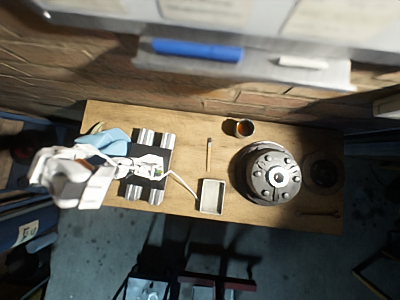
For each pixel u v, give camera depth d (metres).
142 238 1.227
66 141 1.318
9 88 0.492
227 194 0.445
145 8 0.127
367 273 1.207
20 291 1.096
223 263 1.208
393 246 1.229
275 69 0.157
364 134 1.346
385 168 1.267
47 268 1.194
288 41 0.143
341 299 1.183
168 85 0.305
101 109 0.473
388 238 1.238
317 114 0.366
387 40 0.128
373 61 0.155
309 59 0.158
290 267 1.208
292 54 0.159
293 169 0.375
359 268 1.211
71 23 0.156
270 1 0.109
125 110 0.473
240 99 0.331
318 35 0.131
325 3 0.105
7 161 1.084
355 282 1.199
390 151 0.932
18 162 1.008
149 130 0.425
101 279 1.188
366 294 1.189
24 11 0.160
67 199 0.162
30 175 0.191
